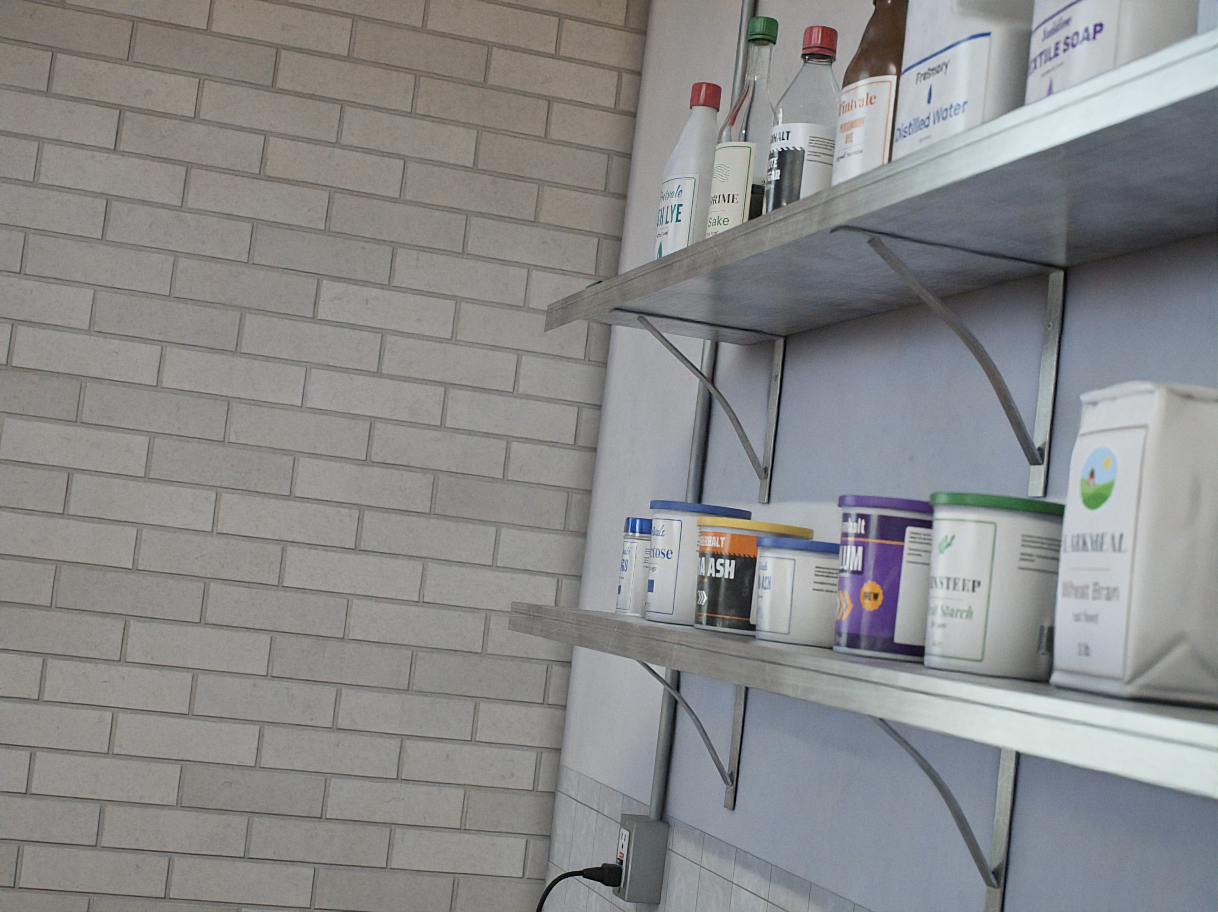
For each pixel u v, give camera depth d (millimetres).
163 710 2679
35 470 2639
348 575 2766
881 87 1630
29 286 2645
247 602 2721
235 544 2719
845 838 1855
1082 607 1171
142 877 2662
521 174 2868
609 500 2787
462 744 2808
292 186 2762
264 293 2744
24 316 2642
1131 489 1125
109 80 2688
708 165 2121
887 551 1473
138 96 2700
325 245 2774
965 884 1612
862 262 1670
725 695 2223
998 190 1333
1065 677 1193
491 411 2840
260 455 2734
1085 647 1163
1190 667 1115
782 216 1525
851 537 1497
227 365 2725
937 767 1691
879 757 1807
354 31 2798
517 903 2824
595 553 2820
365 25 2803
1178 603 1113
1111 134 1149
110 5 2692
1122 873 1388
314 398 2761
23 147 2649
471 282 2838
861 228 1523
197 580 2701
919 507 1468
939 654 1334
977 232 1484
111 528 2667
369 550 2777
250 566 2724
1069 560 1201
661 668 2459
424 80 2828
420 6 2830
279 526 2739
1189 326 1402
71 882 2632
